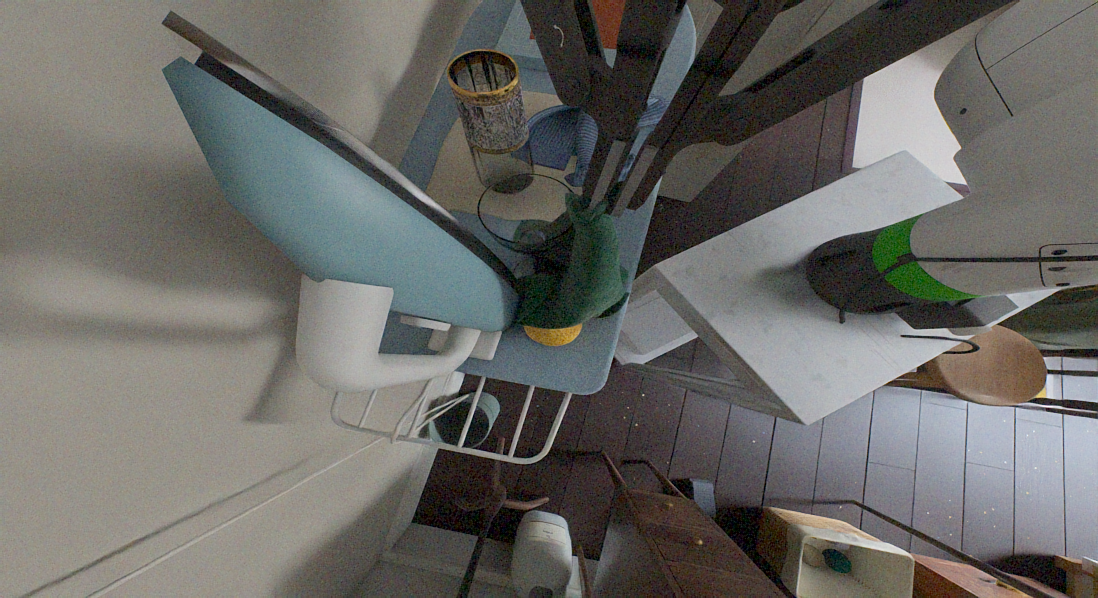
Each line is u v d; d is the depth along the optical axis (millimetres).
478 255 166
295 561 491
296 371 371
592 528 1062
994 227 211
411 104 424
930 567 919
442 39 446
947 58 1456
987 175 214
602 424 1131
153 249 212
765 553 1002
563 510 1073
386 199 99
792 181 1331
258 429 343
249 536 380
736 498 1080
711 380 507
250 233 271
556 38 73
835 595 893
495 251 336
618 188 116
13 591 198
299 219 83
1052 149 182
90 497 220
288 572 482
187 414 266
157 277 219
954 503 1076
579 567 944
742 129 78
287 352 350
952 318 289
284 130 72
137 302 213
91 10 160
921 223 257
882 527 1061
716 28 61
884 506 1075
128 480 239
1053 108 178
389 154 412
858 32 59
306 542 505
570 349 314
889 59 60
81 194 175
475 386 1158
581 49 73
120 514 241
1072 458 1105
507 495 1083
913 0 53
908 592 864
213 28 207
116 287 200
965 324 283
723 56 64
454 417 1084
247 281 281
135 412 231
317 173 80
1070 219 181
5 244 157
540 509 1074
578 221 134
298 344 113
